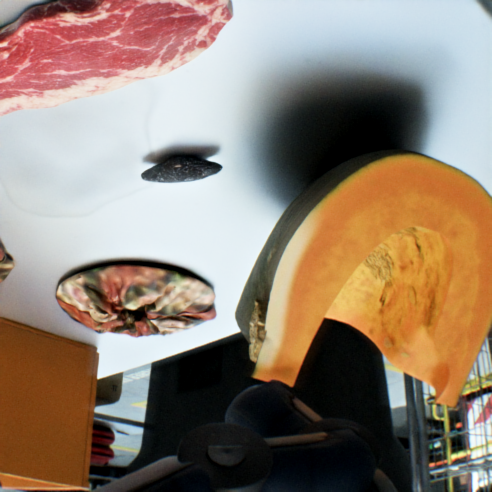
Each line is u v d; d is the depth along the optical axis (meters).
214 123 0.252
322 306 0.216
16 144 0.272
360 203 0.213
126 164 0.279
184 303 0.373
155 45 0.206
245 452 0.089
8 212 0.321
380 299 0.280
